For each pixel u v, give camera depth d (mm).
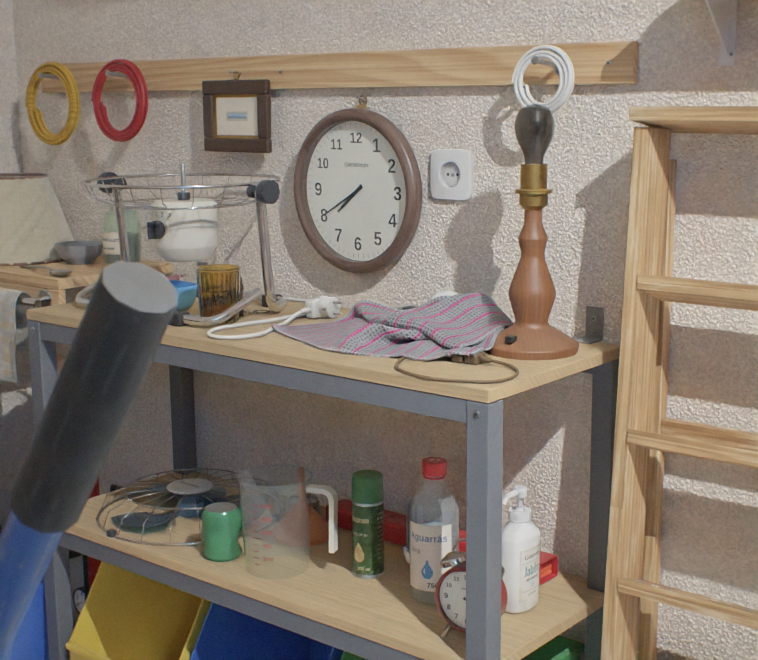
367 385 1682
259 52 2225
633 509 1745
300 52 2162
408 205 2001
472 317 1861
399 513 2124
